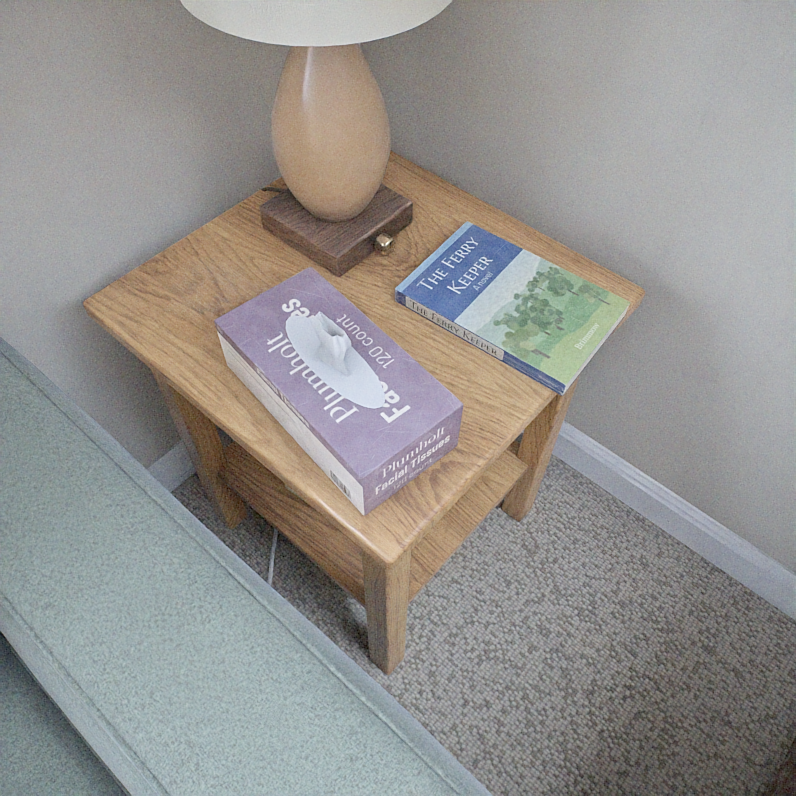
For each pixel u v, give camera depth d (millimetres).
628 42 740
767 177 729
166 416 1133
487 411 693
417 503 632
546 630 1106
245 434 673
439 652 1083
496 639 1096
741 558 1117
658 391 1030
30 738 616
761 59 664
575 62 795
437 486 643
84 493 567
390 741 470
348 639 1093
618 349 1032
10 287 790
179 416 925
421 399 614
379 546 608
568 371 699
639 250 896
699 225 816
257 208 867
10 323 815
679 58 714
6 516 554
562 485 1258
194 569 533
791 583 1078
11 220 747
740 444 985
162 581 525
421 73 960
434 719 1027
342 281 795
